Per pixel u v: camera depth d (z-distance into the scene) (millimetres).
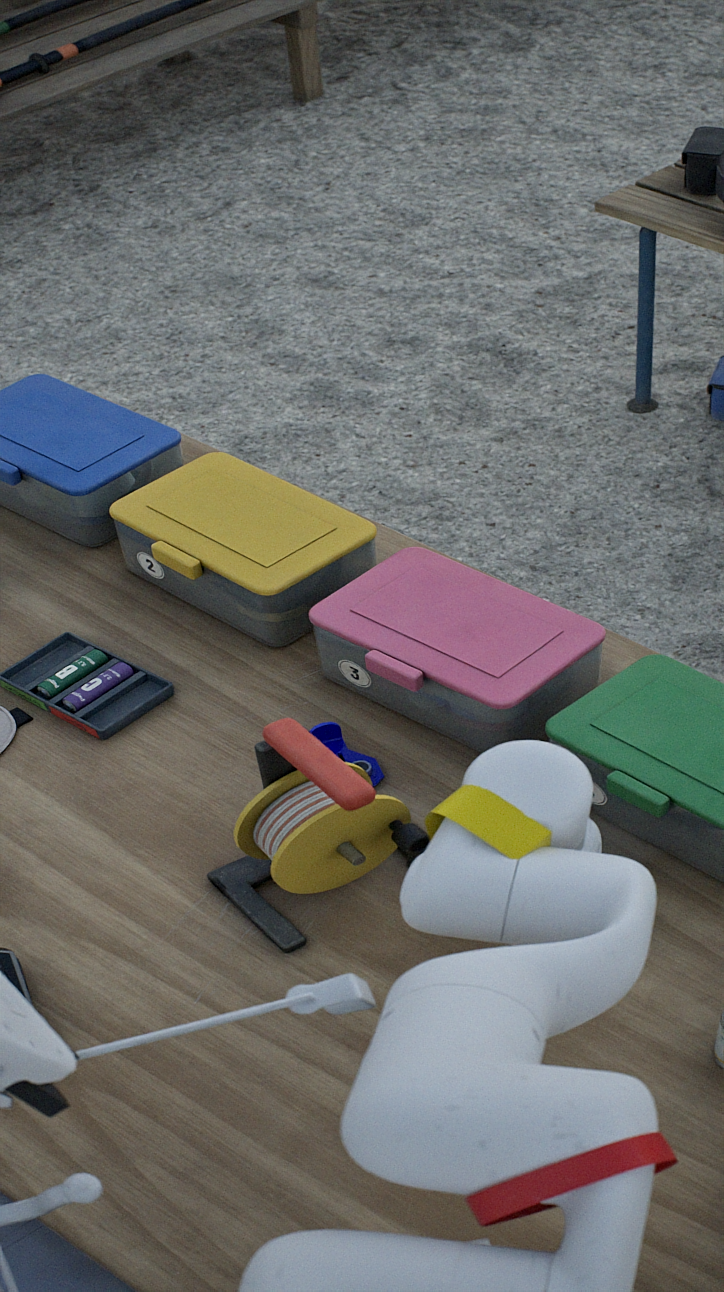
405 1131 901
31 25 3808
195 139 3929
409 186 3715
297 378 3213
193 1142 1301
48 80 3578
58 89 3541
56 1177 1281
